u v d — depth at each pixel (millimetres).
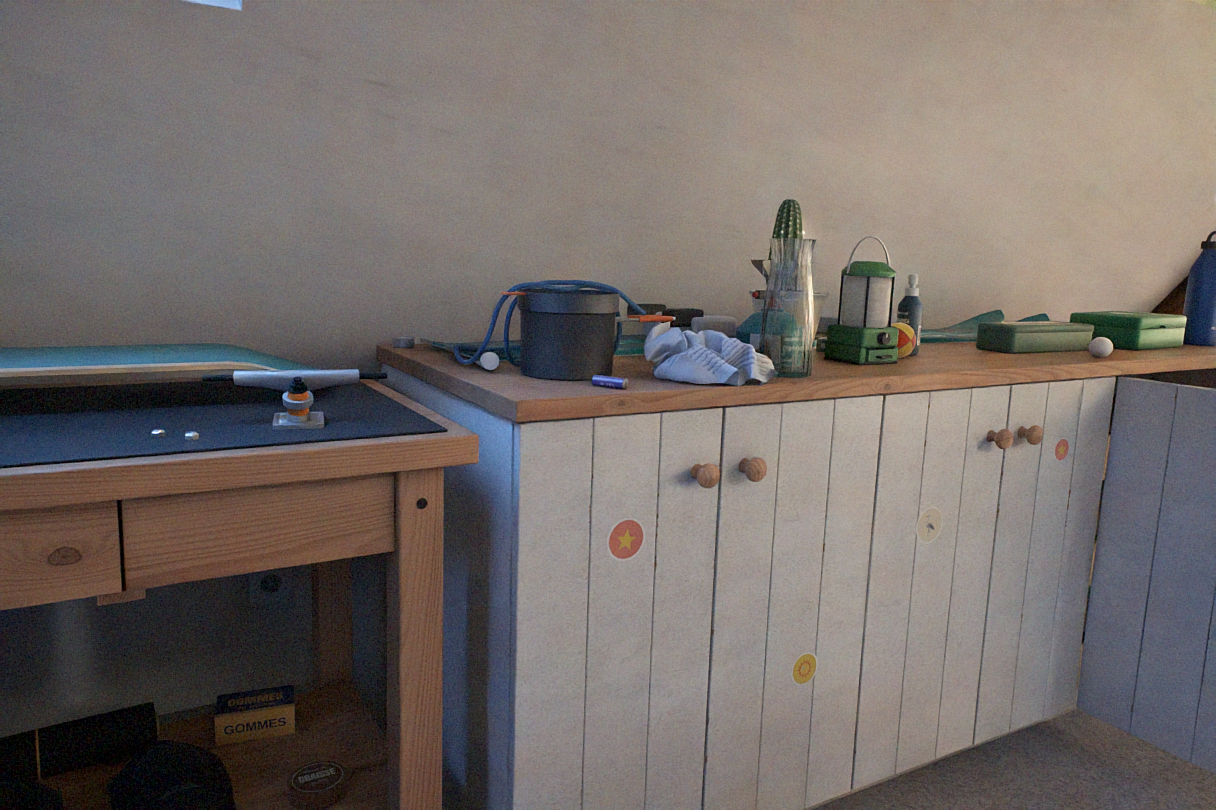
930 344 1873
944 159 1815
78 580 892
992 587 1600
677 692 1263
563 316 1191
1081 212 2171
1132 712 1710
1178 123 2046
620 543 1169
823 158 1673
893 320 2211
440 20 1186
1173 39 1814
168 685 1757
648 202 1581
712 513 1242
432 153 1333
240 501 961
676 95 1429
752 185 1652
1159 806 1581
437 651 1096
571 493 1119
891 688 1503
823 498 1348
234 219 1289
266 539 982
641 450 1163
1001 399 1525
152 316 1359
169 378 1462
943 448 1470
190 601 1751
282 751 1301
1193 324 2033
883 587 1451
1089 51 1741
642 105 1417
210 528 950
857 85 1567
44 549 872
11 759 1189
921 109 1677
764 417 1261
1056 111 1840
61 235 1209
